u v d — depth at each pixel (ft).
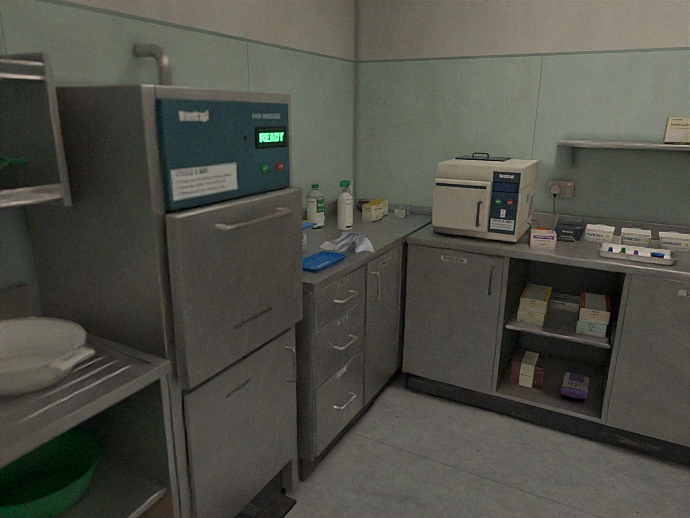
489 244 7.905
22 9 4.559
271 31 7.693
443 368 8.619
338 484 6.886
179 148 4.054
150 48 5.494
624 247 7.277
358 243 7.535
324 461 7.338
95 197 4.280
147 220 4.035
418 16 9.351
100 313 4.641
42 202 3.959
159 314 4.239
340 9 9.361
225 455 5.152
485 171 7.822
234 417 5.198
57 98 4.213
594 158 8.513
